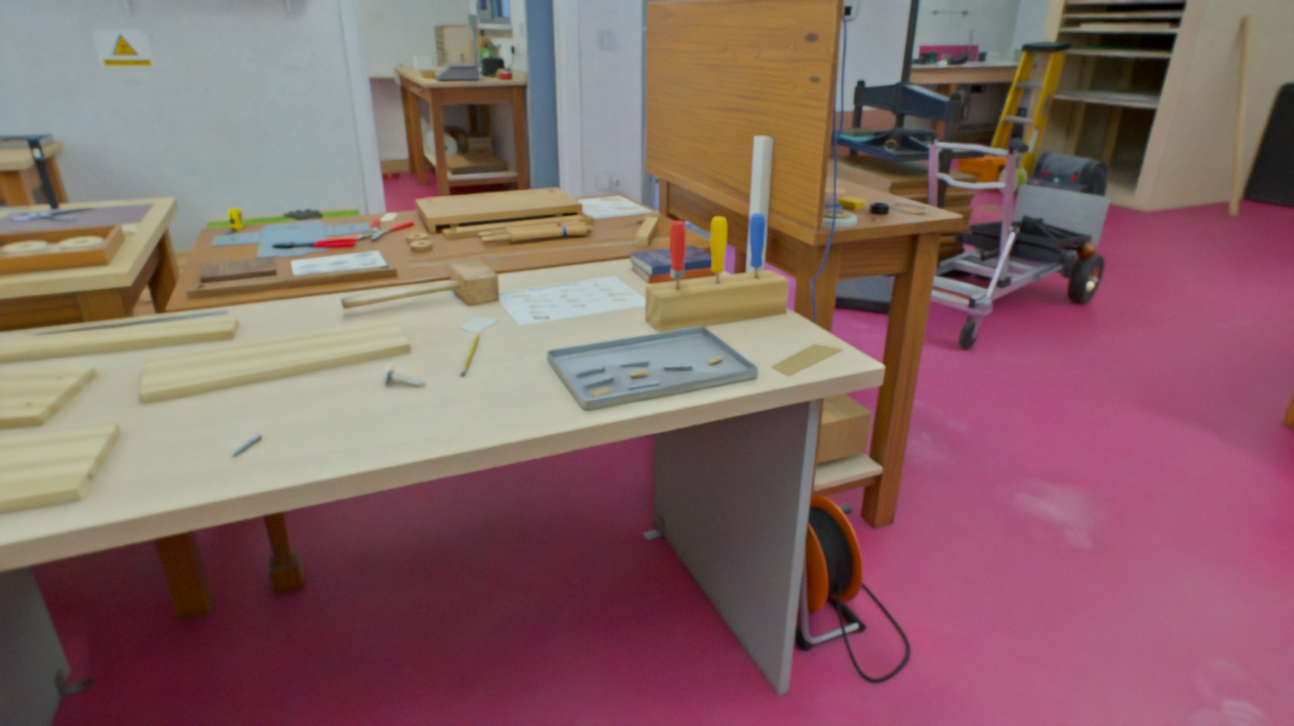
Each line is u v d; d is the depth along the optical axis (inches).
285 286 63.76
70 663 65.11
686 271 66.30
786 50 63.18
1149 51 218.60
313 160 144.33
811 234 63.94
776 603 60.29
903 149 159.27
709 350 52.26
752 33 67.51
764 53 66.25
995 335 134.58
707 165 79.16
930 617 70.68
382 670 64.49
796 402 48.34
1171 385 116.48
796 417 53.38
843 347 53.21
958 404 110.18
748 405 46.83
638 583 74.78
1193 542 81.24
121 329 53.43
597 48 157.84
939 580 75.39
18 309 55.97
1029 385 116.11
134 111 130.50
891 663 65.58
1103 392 114.08
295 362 48.53
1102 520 84.66
